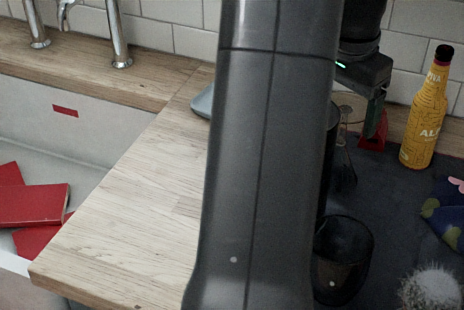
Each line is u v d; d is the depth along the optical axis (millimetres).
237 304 361
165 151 1010
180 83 1176
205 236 365
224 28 347
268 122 347
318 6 334
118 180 952
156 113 1165
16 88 1289
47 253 832
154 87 1165
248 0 339
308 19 335
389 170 969
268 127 347
